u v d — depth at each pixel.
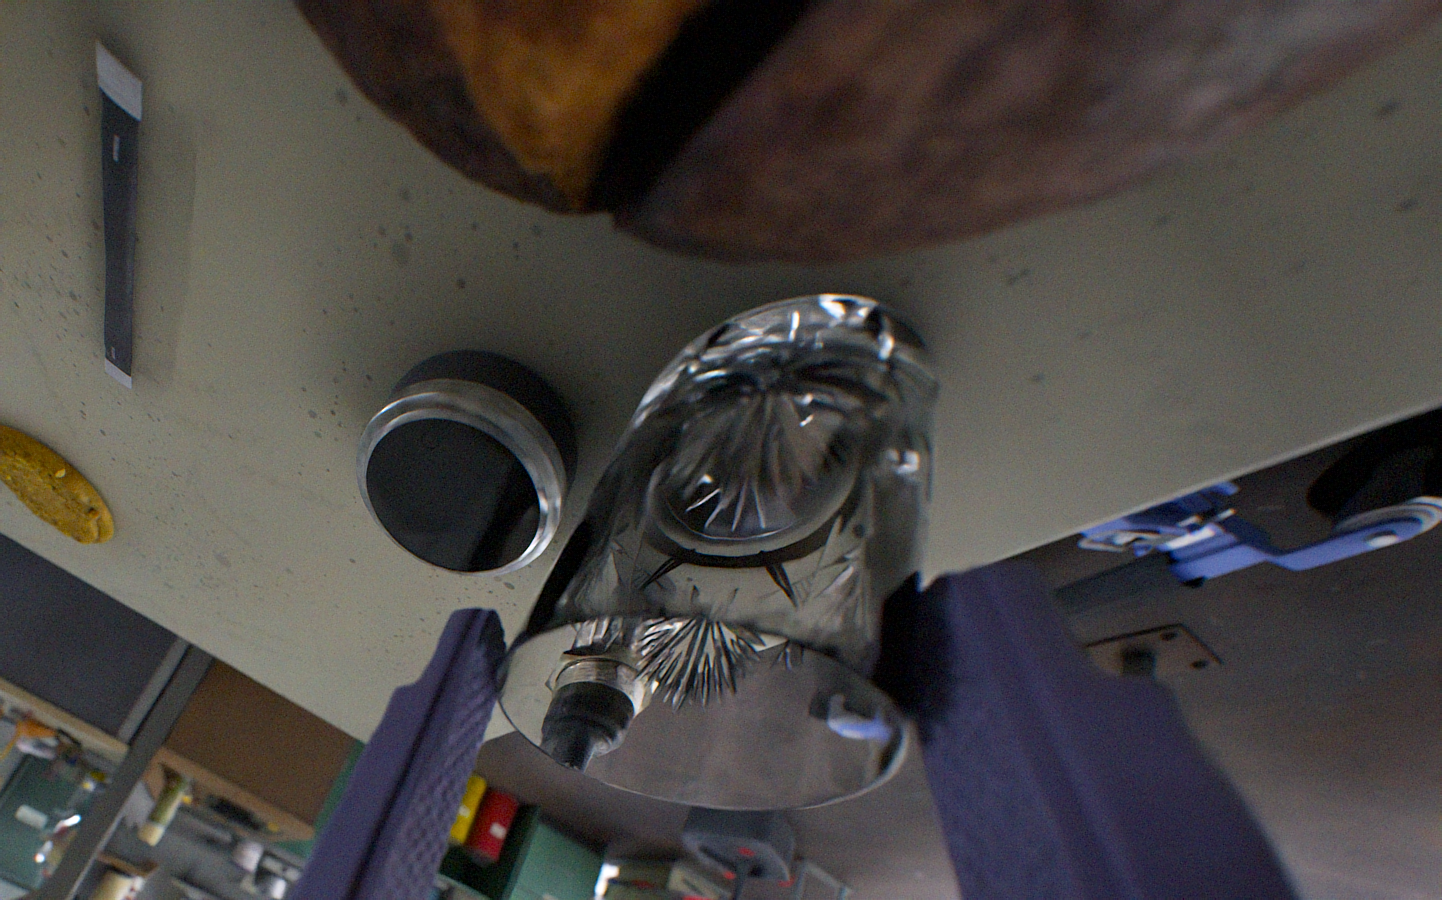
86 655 1.652
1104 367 0.114
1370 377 0.101
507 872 2.914
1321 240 0.091
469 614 0.135
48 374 0.262
